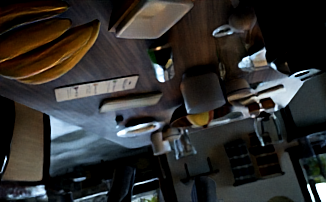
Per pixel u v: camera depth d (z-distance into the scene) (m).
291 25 0.563
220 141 4.324
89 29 0.593
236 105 1.710
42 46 0.588
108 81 0.985
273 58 0.577
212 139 4.342
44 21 0.559
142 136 1.876
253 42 0.981
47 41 0.565
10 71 0.597
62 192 7.708
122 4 0.614
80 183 8.225
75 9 0.625
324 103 4.247
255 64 1.115
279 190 4.121
